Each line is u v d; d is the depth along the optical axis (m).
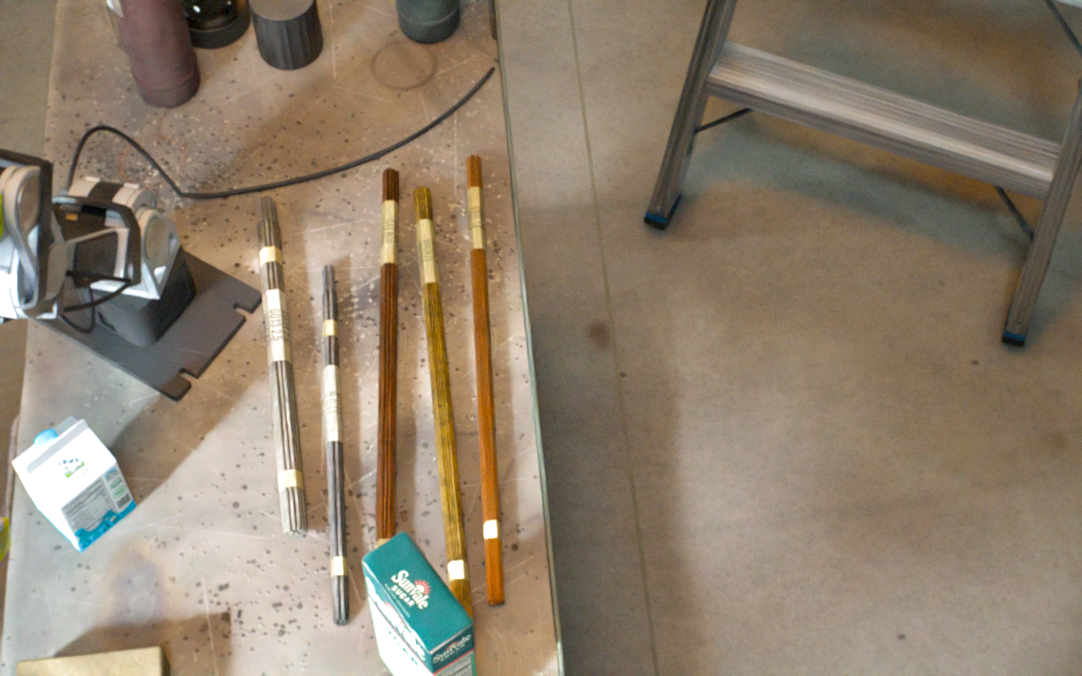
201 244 1.549
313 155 1.605
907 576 2.247
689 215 2.560
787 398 2.392
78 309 1.262
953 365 2.422
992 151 2.285
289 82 1.652
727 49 2.380
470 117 1.630
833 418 2.375
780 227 2.550
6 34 2.746
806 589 2.236
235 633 1.348
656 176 2.599
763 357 2.427
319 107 1.636
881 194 2.584
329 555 1.385
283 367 1.459
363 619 1.355
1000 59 2.731
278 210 1.570
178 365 1.469
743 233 2.543
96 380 1.471
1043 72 2.717
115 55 1.670
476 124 1.626
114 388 1.467
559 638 1.316
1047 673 2.175
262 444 1.439
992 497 2.310
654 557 2.260
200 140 1.613
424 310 1.502
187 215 1.566
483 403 1.448
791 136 2.643
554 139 2.636
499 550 1.378
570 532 2.279
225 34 1.663
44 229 1.162
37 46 2.733
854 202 2.576
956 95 2.690
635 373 2.412
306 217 1.566
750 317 2.464
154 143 1.611
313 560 1.382
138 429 1.446
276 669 1.332
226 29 1.659
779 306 2.474
